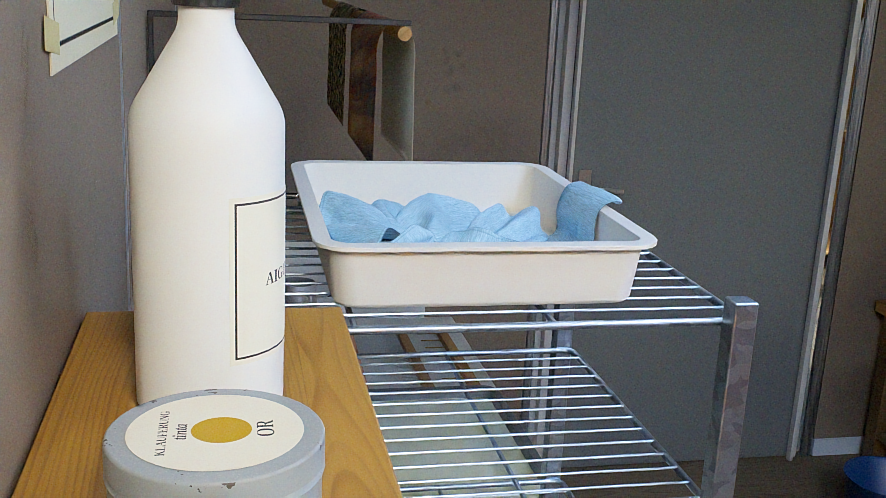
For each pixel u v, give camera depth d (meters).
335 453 0.515
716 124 3.364
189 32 0.503
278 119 0.521
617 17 3.201
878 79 3.443
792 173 3.469
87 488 0.470
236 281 0.516
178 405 0.443
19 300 0.497
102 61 0.828
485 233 0.976
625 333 3.501
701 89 3.321
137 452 0.399
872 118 3.477
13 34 0.488
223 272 0.512
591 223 1.007
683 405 3.624
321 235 0.853
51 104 0.590
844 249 3.591
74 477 0.479
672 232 3.436
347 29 3.045
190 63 0.498
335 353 0.649
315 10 3.012
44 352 0.563
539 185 1.189
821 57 3.377
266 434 0.419
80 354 0.627
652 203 3.393
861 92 3.443
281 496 0.394
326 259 0.882
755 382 3.659
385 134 1.646
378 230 0.955
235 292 0.518
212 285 0.512
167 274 0.511
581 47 3.172
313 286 2.438
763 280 3.556
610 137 3.302
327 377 0.610
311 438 0.418
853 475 3.236
